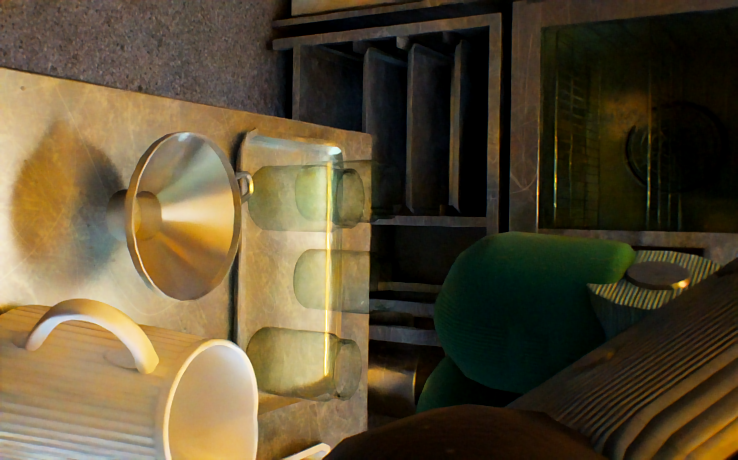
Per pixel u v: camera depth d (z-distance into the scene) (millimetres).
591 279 87
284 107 2601
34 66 1805
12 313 620
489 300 91
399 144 2596
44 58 1827
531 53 2060
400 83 2597
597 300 84
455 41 2276
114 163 733
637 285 85
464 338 92
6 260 641
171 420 616
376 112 2468
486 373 93
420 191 2412
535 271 90
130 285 751
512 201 2080
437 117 2505
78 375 545
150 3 2101
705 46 2322
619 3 1952
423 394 109
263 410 897
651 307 80
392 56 2503
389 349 2564
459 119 2247
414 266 2957
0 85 634
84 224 705
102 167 722
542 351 88
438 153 2514
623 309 82
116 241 736
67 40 1880
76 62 1902
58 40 1858
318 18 2449
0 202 635
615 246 90
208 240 756
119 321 499
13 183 645
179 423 611
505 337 90
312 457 1004
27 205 656
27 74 655
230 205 763
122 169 742
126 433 518
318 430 1020
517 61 2079
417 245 2952
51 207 676
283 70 2594
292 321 968
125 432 518
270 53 2536
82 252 704
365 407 1119
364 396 1116
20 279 652
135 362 518
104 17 1972
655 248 1845
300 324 982
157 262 720
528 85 2063
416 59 2381
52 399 548
